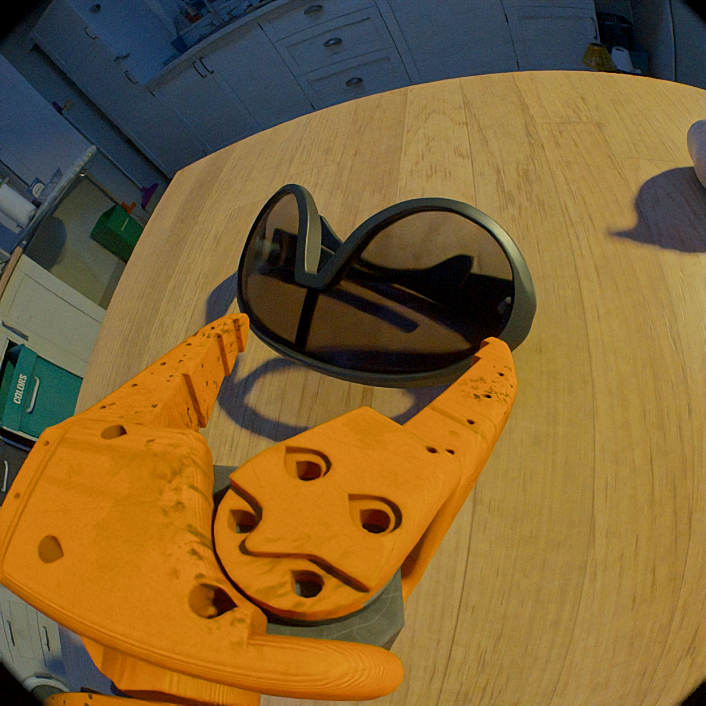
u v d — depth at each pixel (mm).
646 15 834
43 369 1103
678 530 79
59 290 1338
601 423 107
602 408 109
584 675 69
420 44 1394
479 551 107
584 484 102
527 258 144
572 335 124
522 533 104
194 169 324
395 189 190
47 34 903
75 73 1340
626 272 123
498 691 79
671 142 132
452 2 1116
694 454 86
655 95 149
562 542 97
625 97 158
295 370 166
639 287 118
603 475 100
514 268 112
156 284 252
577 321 125
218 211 257
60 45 1058
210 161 314
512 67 1396
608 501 96
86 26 1009
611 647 70
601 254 130
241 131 2055
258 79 1674
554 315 130
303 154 245
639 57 1044
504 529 107
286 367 169
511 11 1073
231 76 1642
